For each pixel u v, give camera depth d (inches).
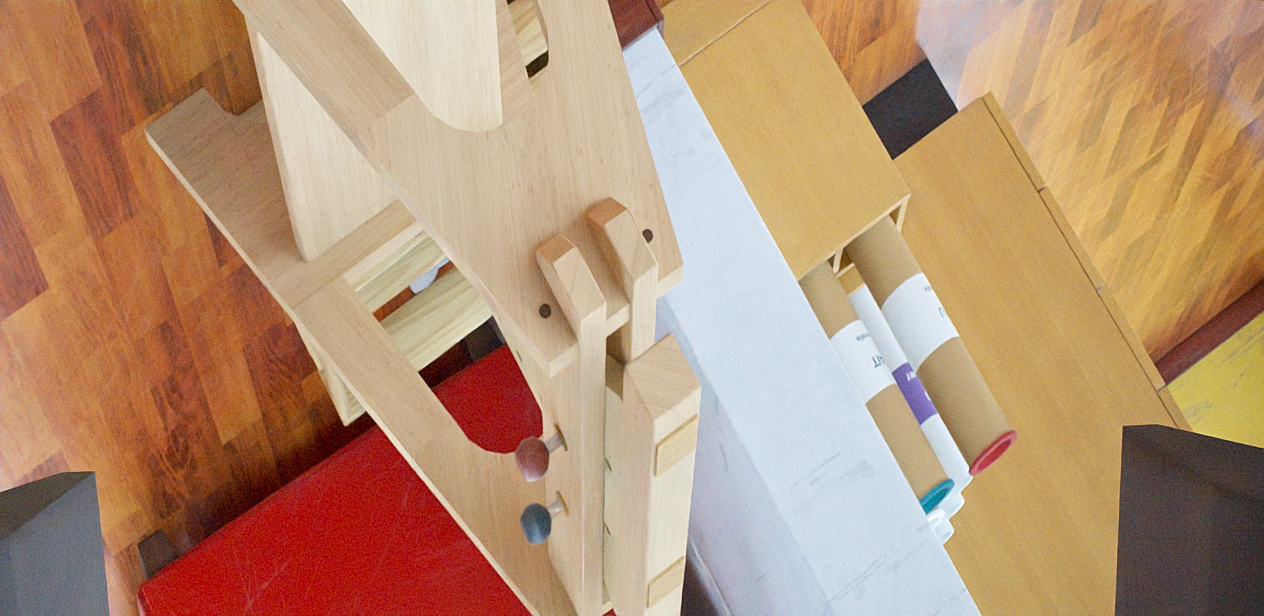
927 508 125.48
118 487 133.50
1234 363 268.43
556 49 80.68
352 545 139.60
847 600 116.80
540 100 80.17
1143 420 151.88
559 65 80.50
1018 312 154.29
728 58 129.73
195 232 118.03
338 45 81.07
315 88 80.93
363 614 138.19
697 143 123.97
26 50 98.76
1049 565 149.50
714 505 130.27
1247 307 269.75
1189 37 190.59
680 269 78.51
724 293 121.57
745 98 129.02
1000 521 150.43
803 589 119.90
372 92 80.52
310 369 137.36
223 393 132.86
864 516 117.95
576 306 76.31
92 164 107.99
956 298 154.74
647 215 78.83
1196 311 262.47
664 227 78.69
